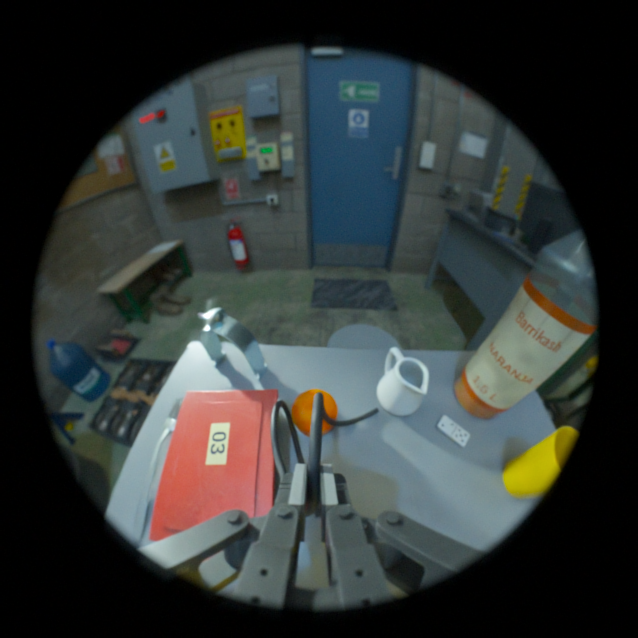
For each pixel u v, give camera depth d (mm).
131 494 179
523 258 700
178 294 1888
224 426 204
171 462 172
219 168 1457
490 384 214
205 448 185
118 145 1079
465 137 1108
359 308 1627
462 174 1321
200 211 1728
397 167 1451
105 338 1341
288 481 92
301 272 2105
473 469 203
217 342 327
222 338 1413
